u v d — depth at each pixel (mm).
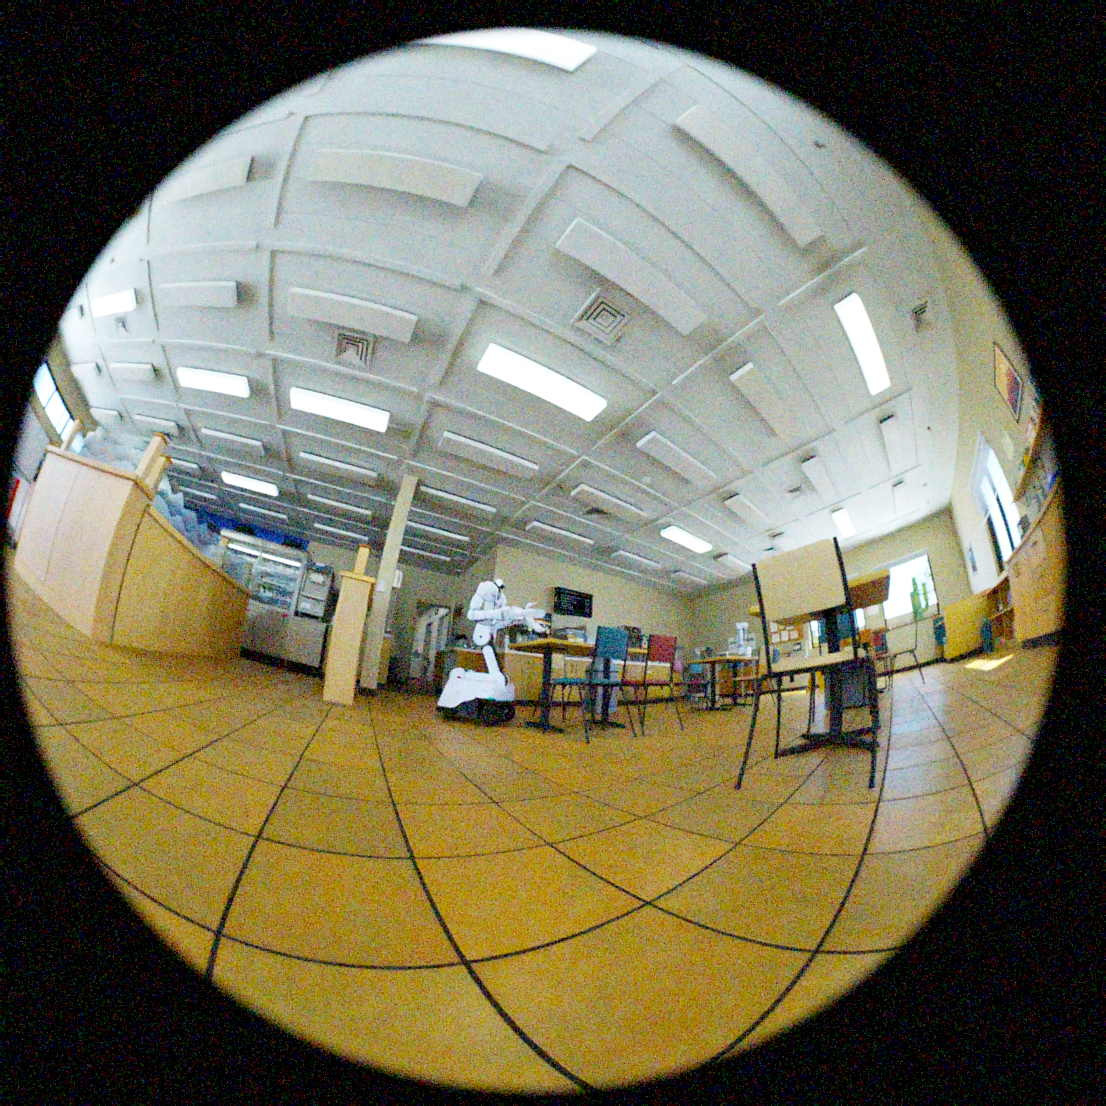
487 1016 81
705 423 3050
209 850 172
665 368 2499
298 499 5024
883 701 1558
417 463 4116
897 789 323
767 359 2106
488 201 1222
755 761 1089
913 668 3245
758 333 1895
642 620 7934
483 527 5826
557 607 6537
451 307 2069
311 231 1141
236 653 3095
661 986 113
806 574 864
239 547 4225
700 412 2920
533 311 2114
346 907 223
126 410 1838
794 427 2652
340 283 1681
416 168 857
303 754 846
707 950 158
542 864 468
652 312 1992
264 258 1175
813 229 773
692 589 8456
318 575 4503
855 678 1818
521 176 1040
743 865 353
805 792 598
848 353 1651
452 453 3914
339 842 402
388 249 1493
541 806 811
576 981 146
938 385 1198
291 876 237
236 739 696
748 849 407
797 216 749
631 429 3320
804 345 1814
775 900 211
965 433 1236
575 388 2760
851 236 639
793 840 373
